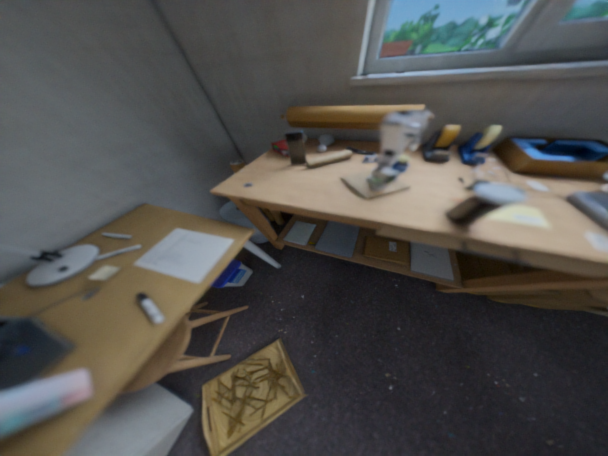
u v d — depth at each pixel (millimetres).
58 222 569
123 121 632
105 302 441
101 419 547
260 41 614
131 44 588
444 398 699
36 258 499
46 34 447
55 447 271
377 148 763
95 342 375
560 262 410
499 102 573
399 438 634
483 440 619
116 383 323
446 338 844
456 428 642
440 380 738
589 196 405
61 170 540
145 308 412
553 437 614
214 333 925
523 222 393
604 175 479
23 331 390
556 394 688
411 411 679
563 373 730
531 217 402
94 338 381
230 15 575
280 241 1108
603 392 683
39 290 479
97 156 601
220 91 838
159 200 839
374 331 885
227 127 1042
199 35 653
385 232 540
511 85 529
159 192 827
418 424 655
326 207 481
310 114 689
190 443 656
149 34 620
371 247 993
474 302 955
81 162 572
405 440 630
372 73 663
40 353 356
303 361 814
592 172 481
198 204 1056
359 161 680
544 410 660
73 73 503
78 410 299
